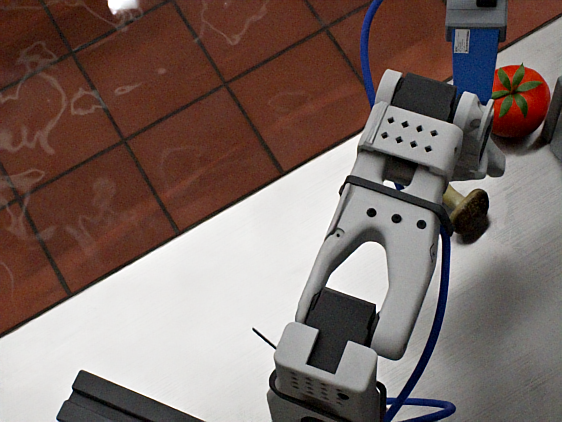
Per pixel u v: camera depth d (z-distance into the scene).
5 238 1.889
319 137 1.900
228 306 0.891
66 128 1.952
